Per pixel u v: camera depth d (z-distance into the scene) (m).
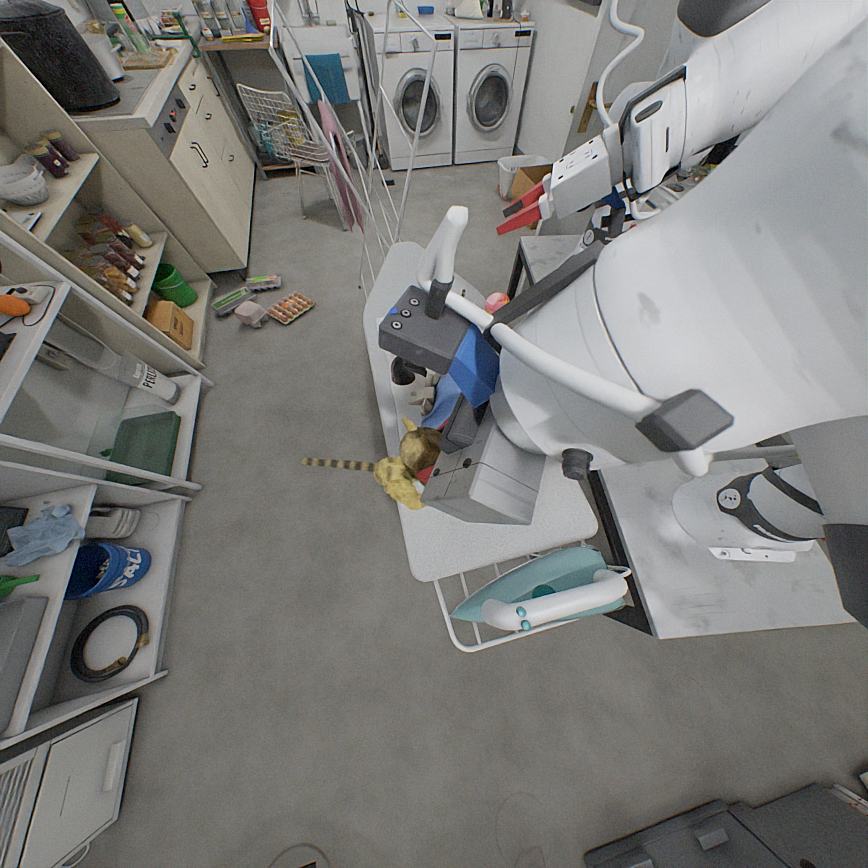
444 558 0.495
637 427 0.070
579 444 0.100
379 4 2.438
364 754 0.992
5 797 0.709
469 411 0.161
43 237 1.075
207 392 1.690
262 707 1.047
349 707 1.049
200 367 1.768
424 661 1.113
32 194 1.133
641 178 0.301
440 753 0.995
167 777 0.963
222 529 1.333
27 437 1.109
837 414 0.064
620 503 0.560
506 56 2.463
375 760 0.986
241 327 1.940
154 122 1.421
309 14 2.366
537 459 0.148
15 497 0.971
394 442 0.598
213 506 1.382
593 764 0.986
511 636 0.460
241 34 2.212
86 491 0.996
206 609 1.186
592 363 0.080
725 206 0.057
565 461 0.104
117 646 1.066
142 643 1.048
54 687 1.010
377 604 1.200
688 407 0.059
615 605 0.422
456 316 0.129
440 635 1.152
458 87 2.563
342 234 2.467
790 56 0.244
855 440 0.089
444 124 2.765
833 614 0.477
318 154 1.986
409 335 0.117
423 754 0.994
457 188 2.863
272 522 1.350
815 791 0.941
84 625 1.095
